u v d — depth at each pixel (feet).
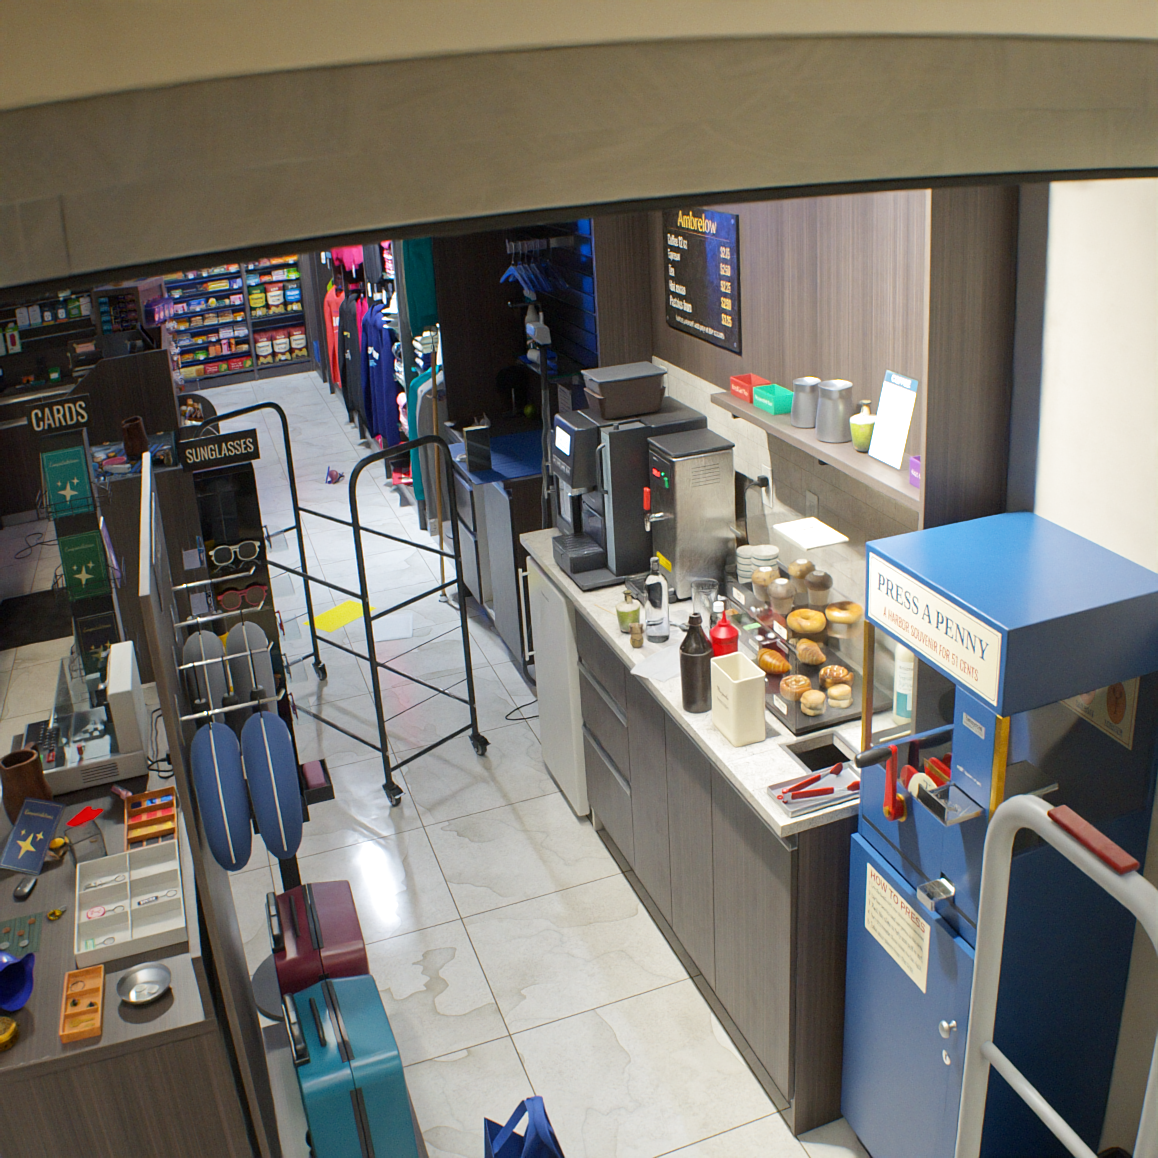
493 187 2.337
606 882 14.135
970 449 8.860
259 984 12.635
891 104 2.561
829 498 11.650
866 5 2.172
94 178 2.031
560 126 2.318
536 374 20.532
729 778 10.147
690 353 14.256
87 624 11.940
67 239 2.072
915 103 2.581
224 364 40.306
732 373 13.265
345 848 15.042
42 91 1.718
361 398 30.425
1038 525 8.597
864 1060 9.686
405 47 1.905
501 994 12.471
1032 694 7.308
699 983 12.459
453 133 2.247
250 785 7.422
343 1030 8.681
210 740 7.418
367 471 29.840
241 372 41.323
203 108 2.064
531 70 2.261
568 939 13.230
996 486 9.060
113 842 9.555
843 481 11.337
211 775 7.283
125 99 2.008
